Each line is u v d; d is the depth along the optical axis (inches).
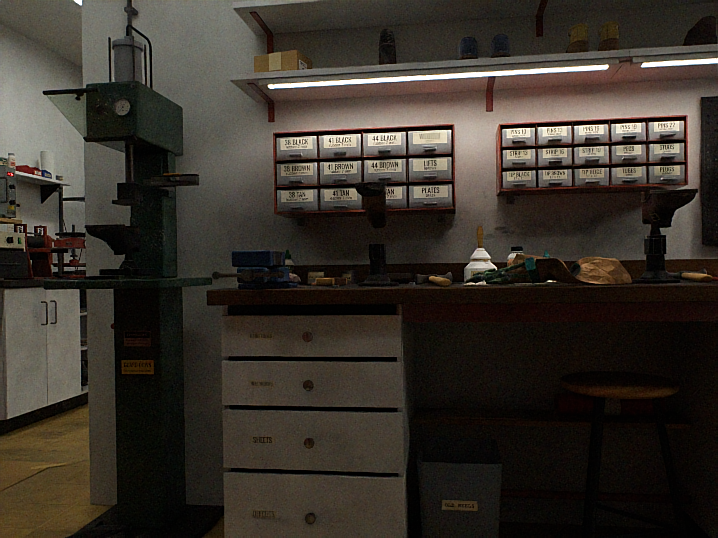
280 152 89.20
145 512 89.09
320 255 96.37
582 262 69.80
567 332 91.24
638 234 89.72
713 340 74.99
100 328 101.67
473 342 93.18
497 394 92.75
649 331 89.62
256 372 71.91
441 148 85.95
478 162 92.84
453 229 93.45
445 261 93.66
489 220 92.68
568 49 82.13
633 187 84.31
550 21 91.18
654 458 89.68
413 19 92.27
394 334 69.61
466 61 81.34
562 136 83.93
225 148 98.38
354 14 90.16
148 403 88.88
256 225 97.78
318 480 70.99
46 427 154.28
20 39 191.48
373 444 70.05
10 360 146.29
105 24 101.07
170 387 91.13
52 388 161.41
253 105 97.67
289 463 71.46
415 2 86.41
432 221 93.88
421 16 91.22
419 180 86.43
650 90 89.31
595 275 67.47
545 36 91.30
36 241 171.99
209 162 98.78
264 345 71.75
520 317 69.14
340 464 70.61
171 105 92.25
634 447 90.06
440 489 71.90
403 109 94.35
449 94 93.35
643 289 63.84
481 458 81.63
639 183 83.44
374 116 94.98
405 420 72.73
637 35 89.49
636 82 89.57
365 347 70.08
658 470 89.62
